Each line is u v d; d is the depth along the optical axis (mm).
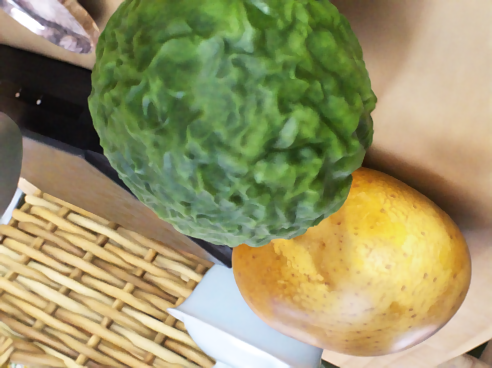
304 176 200
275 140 193
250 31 191
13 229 669
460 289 317
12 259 652
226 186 198
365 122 207
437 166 297
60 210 668
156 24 197
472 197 309
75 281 646
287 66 192
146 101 196
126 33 201
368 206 305
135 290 650
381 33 227
